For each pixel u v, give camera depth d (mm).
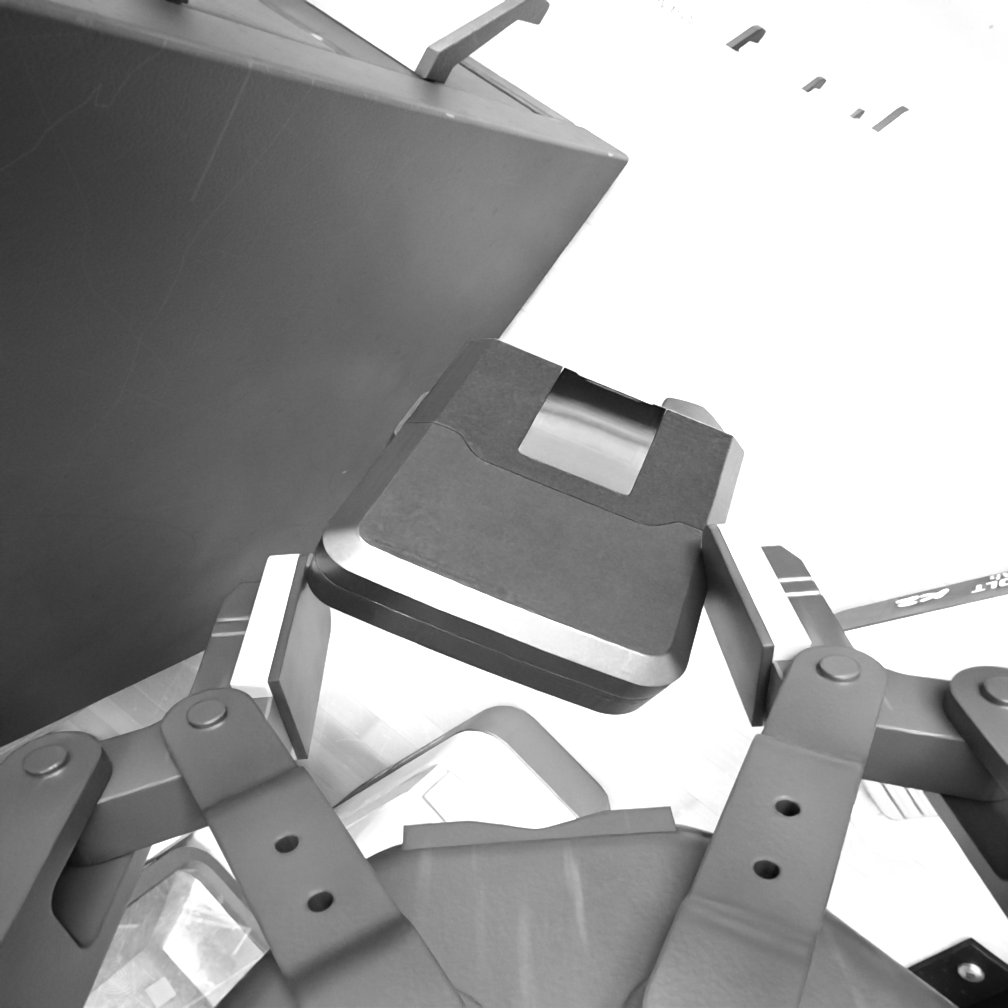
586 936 99
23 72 131
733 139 295
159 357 202
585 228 324
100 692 340
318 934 95
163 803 127
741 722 361
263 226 192
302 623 152
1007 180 387
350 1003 86
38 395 184
